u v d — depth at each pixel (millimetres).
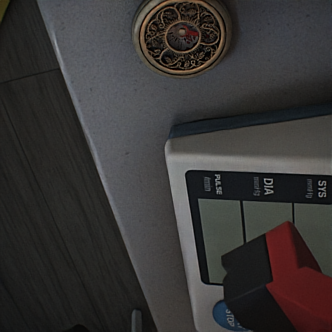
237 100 345
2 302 1715
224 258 127
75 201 1528
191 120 351
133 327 1723
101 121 347
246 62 332
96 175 1488
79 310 1753
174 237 400
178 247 405
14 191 1498
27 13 1243
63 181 1491
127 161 363
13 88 1339
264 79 339
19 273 1655
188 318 445
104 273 1675
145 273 416
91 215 1557
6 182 1481
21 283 1677
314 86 343
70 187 1503
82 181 1495
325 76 340
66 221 1562
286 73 338
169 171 331
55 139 1422
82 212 1550
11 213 1536
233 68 334
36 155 1443
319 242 337
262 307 116
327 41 328
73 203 1531
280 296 109
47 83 1339
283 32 323
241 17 317
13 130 1400
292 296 106
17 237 1582
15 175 1471
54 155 1447
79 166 1470
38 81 1334
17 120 1385
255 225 339
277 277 113
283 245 119
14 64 1306
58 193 1511
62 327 1790
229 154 319
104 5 308
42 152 1439
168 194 379
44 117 1387
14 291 1693
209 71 334
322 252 340
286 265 114
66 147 1437
